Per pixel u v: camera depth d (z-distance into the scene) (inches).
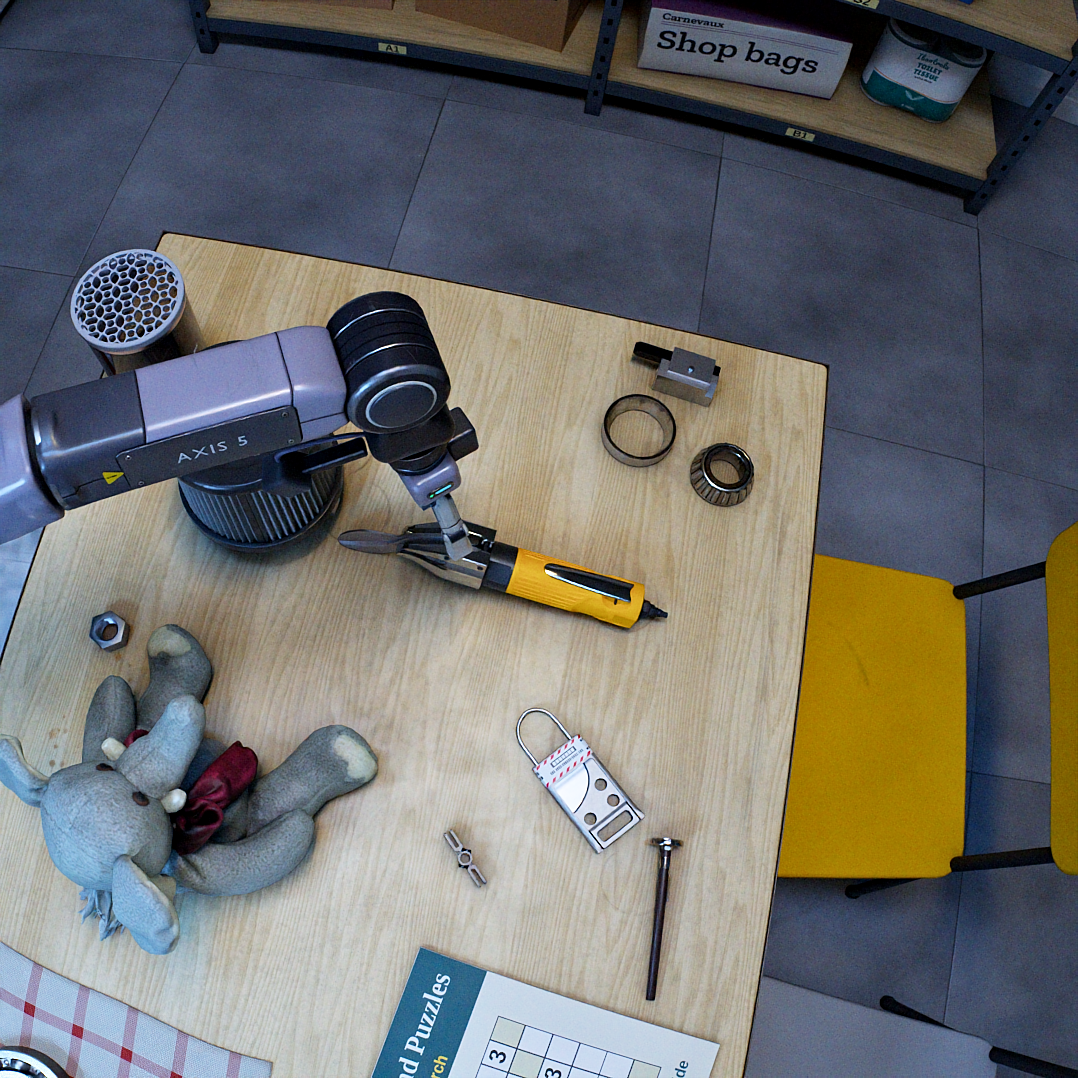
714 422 36.72
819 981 57.60
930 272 76.73
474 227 72.97
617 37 75.46
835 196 78.18
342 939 29.31
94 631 30.92
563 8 69.68
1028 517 70.11
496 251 72.44
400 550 31.96
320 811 30.56
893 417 71.55
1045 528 69.99
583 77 74.21
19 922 28.10
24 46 75.53
